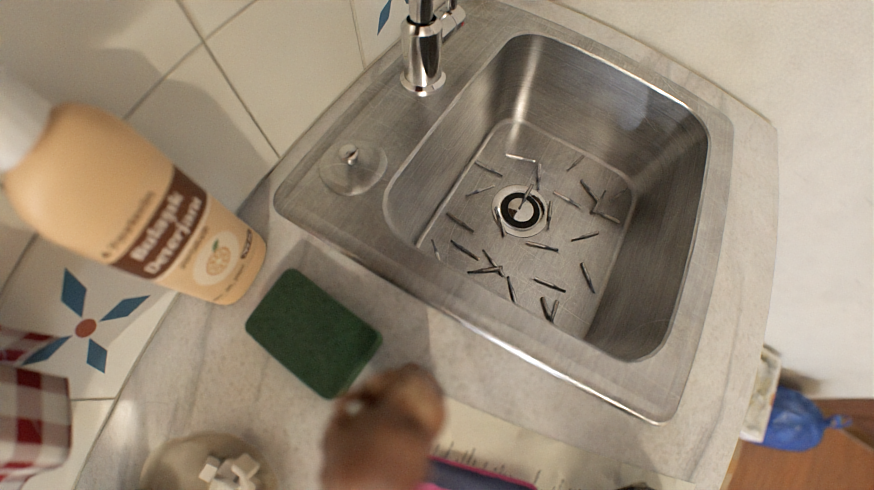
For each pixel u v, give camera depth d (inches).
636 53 16.14
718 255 11.89
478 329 10.79
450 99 14.05
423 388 4.66
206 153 9.27
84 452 8.23
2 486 3.54
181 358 10.16
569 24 16.67
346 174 12.28
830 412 36.40
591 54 15.72
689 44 15.35
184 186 6.88
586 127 19.91
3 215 4.24
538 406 10.11
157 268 6.88
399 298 11.20
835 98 11.59
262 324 9.49
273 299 9.77
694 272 11.66
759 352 10.65
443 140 15.15
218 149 9.65
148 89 6.42
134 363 9.96
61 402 4.93
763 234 12.50
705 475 9.12
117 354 8.86
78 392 7.57
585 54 15.84
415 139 13.26
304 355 9.25
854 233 16.15
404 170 13.04
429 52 12.12
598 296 18.33
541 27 16.24
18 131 2.99
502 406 10.10
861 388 27.04
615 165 21.06
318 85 12.40
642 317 13.12
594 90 17.40
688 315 11.08
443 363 10.53
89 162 4.23
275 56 9.64
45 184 3.62
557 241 19.42
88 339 7.54
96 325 7.71
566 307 18.11
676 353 10.60
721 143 14.07
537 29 16.16
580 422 9.92
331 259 11.59
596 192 20.65
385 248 11.67
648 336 11.91
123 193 5.20
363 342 9.44
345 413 4.77
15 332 4.32
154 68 6.27
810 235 19.30
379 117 13.62
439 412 4.50
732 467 30.28
